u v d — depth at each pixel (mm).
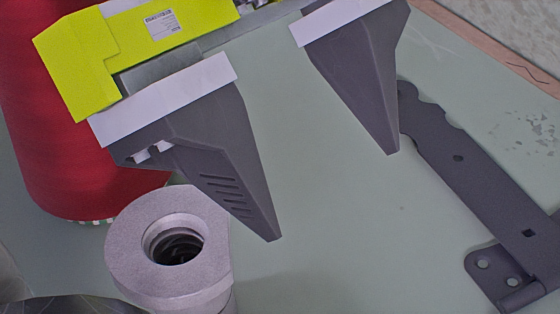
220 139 354
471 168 511
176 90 339
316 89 570
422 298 468
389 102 439
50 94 452
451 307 463
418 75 570
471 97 554
